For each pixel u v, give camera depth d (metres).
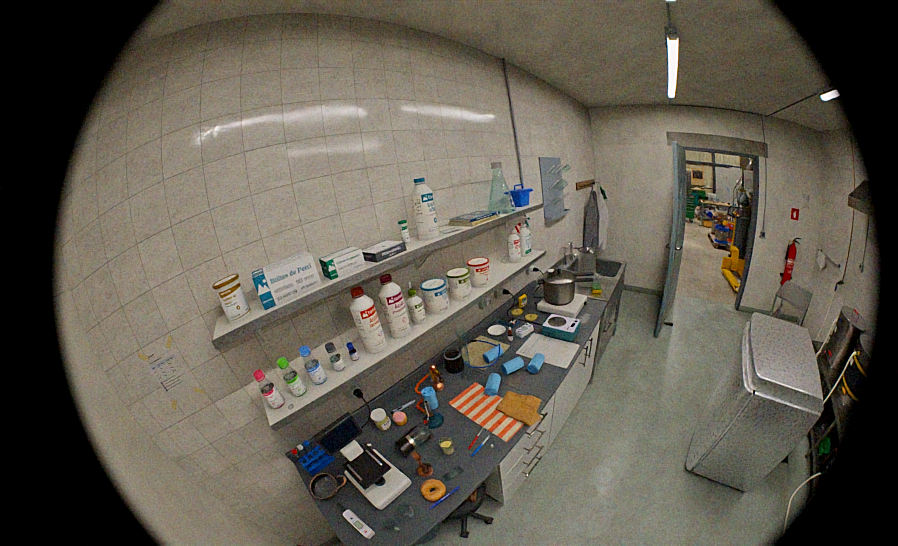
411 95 0.974
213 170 0.490
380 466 0.647
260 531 0.500
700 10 0.346
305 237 0.782
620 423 1.569
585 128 2.738
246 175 0.582
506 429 0.914
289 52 0.538
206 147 0.448
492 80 1.348
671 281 2.208
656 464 1.125
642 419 1.527
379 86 0.852
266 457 0.667
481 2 0.699
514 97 1.542
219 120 0.452
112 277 0.232
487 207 1.491
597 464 1.309
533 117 1.758
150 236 0.352
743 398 0.664
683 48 0.767
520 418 0.935
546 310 1.675
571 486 1.209
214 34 0.280
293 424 0.779
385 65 0.839
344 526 0.518
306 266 0.648
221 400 0.557
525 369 1.235
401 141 0.996
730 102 1.311
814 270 1.104
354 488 0.681
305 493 0.783
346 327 0.949
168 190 0.379
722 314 2.305
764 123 1.202
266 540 0.473
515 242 1.496
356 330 0.984
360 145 0.866
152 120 0.249
